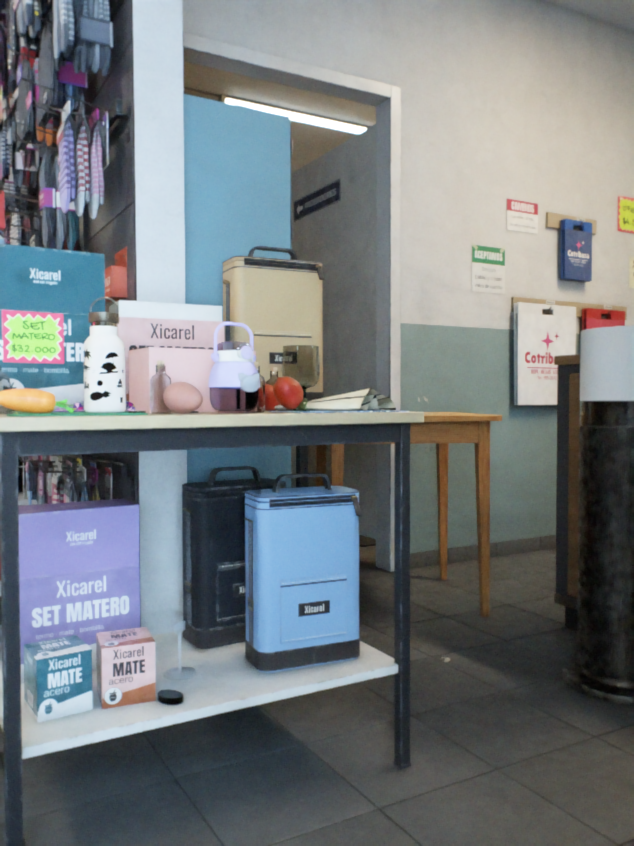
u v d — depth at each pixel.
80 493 1.783
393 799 1.423
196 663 1.551
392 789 1.459
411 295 3.314
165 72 1.766
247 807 1.397
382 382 3.315
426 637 2.386
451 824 1.340
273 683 1.440
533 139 3.652
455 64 3.397
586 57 3.818
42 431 1.172
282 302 1.750
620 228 3.983
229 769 1.540
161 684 1.437
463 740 1.668
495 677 2.043
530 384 3.617
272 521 1.480
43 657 1.272
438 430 2.559
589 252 3.795
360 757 1.589
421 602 2.797
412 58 3.277
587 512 1.956
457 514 3.484
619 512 1.883
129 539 1.546
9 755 1.159
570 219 3.719
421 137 3.314
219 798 1.428
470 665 2.135
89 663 1.315
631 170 4.016
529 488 3.711
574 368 2.378
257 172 1.918
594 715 1.799
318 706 1.853
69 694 1.296
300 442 1.403
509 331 3.613
